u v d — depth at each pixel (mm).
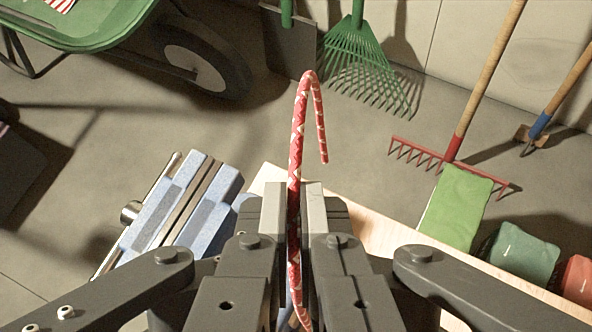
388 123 1577
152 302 104
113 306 97
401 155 1530
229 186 450
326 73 1670
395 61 1657
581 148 1486
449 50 1482
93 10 1433
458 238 958
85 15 1428
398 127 1568
